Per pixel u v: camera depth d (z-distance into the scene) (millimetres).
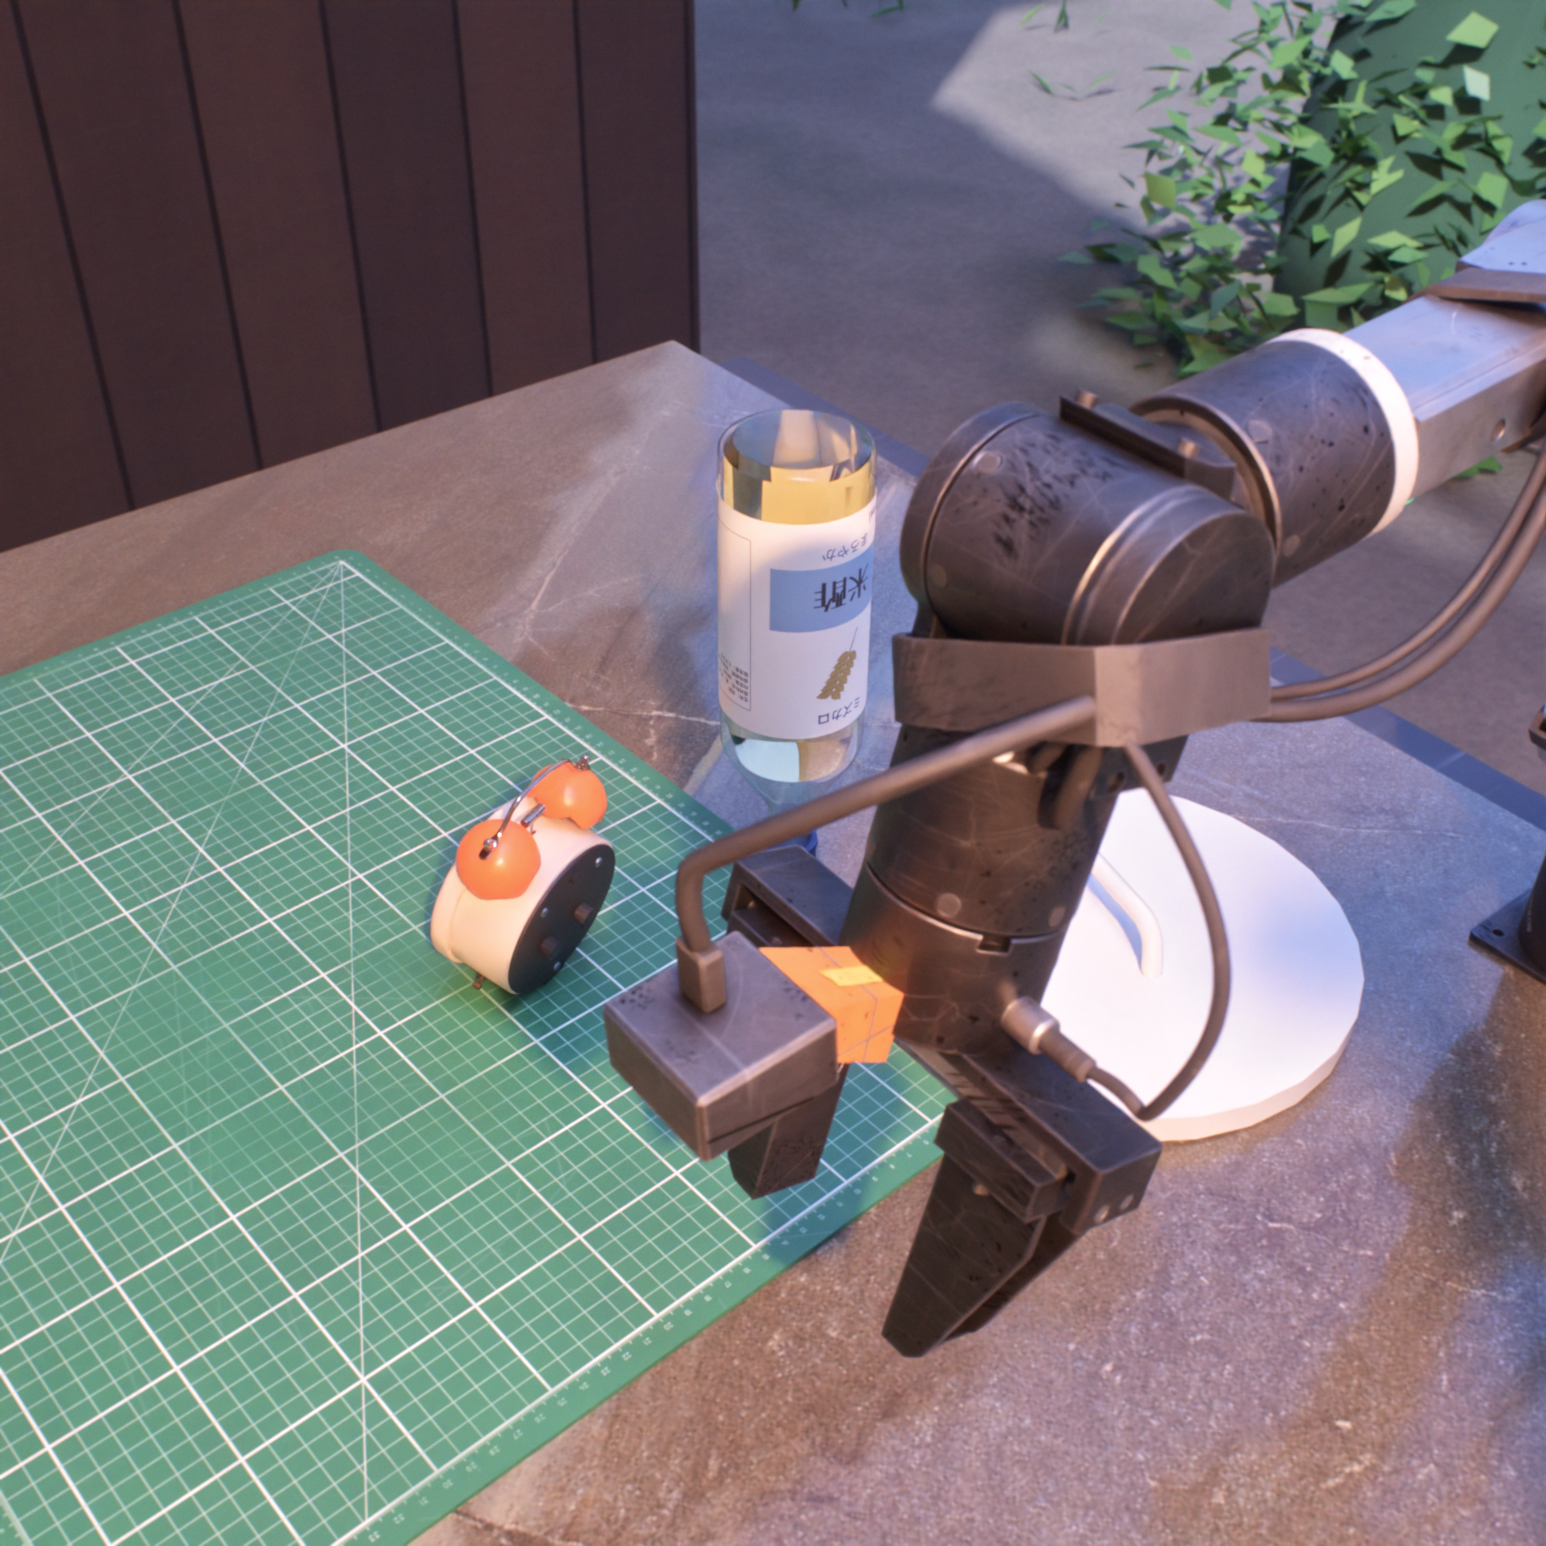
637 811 948
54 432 2252
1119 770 428
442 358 2550
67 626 1087
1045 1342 697
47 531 2310
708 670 1056
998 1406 675
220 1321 698
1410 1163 769
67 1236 729
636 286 2699
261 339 2364
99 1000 834
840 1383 682
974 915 451
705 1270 719
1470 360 483
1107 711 391
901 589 1129
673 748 996
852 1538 633
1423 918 891
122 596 1114
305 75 2228
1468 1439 666
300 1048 812
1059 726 391
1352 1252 732
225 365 2350
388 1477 647
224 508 1201
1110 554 401
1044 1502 644
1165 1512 642
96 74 2076
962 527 427
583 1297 708
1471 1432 668
